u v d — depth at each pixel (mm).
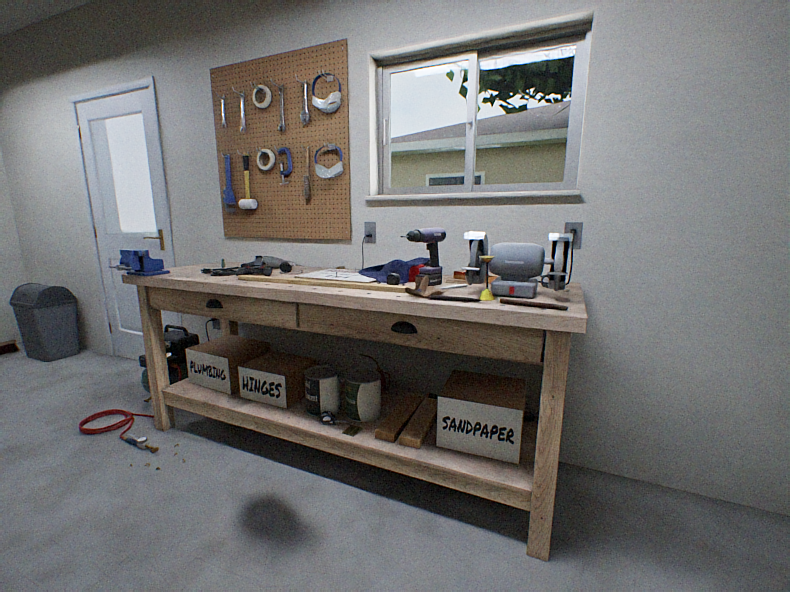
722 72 1356
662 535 1421
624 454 1729
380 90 1984
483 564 1302
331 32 1931
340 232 2101
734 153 1383
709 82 1375
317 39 1969
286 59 2040
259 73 2126
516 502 1339
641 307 1594
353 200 2057
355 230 2086
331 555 1336
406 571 1276
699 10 1350
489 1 1615
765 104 1326
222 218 2473
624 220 1561
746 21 1307
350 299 1387
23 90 3115
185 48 2339
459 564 1302
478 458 1476
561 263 1243
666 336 1576
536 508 1288
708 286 1487
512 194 1686
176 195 2609
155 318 2006
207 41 2260
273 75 2091
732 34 1327
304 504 1575
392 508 1554
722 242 1444
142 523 1477
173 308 1893
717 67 1359
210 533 1430
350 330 1479
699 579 1248
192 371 2136
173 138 2521
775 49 1290
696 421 1588
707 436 1582
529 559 1321
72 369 2992
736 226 1419
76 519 1496
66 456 1894
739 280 1444
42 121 3086
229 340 2269
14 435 2078
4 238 3497
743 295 1448
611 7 1450
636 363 1640
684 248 1496
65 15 2735
